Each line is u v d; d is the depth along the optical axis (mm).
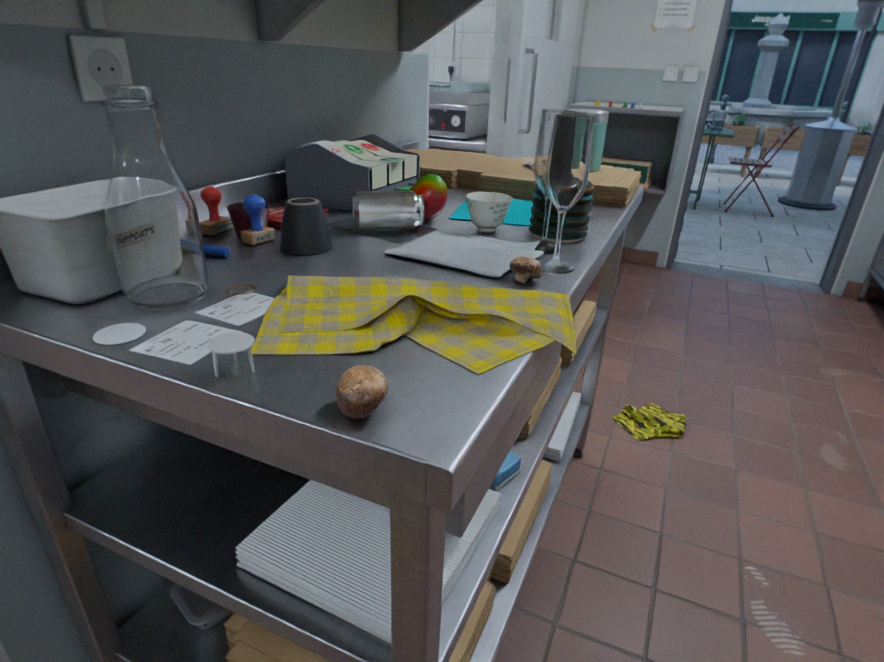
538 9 2355
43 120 735
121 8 797
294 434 467
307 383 512
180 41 896
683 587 1398
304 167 1115
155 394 529
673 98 3297
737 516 1634
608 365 2446
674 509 1651
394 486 441
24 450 748
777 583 1419
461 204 1186
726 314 3021
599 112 1309
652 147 3448
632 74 3336
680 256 3961
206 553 763
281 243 856
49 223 595
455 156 1532
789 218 5170
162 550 765
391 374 532
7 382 710
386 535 764
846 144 5344
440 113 3347
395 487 441
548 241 963
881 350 2683
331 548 740
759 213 5314
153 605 1054
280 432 473
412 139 1686
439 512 483
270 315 641
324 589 682
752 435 2006
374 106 1456
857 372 2469
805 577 1439
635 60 3300
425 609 513
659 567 1453
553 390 1186
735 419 2097
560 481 1417
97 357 546
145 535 788
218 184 1011
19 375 721
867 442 1991
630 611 1331
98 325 605
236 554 764
